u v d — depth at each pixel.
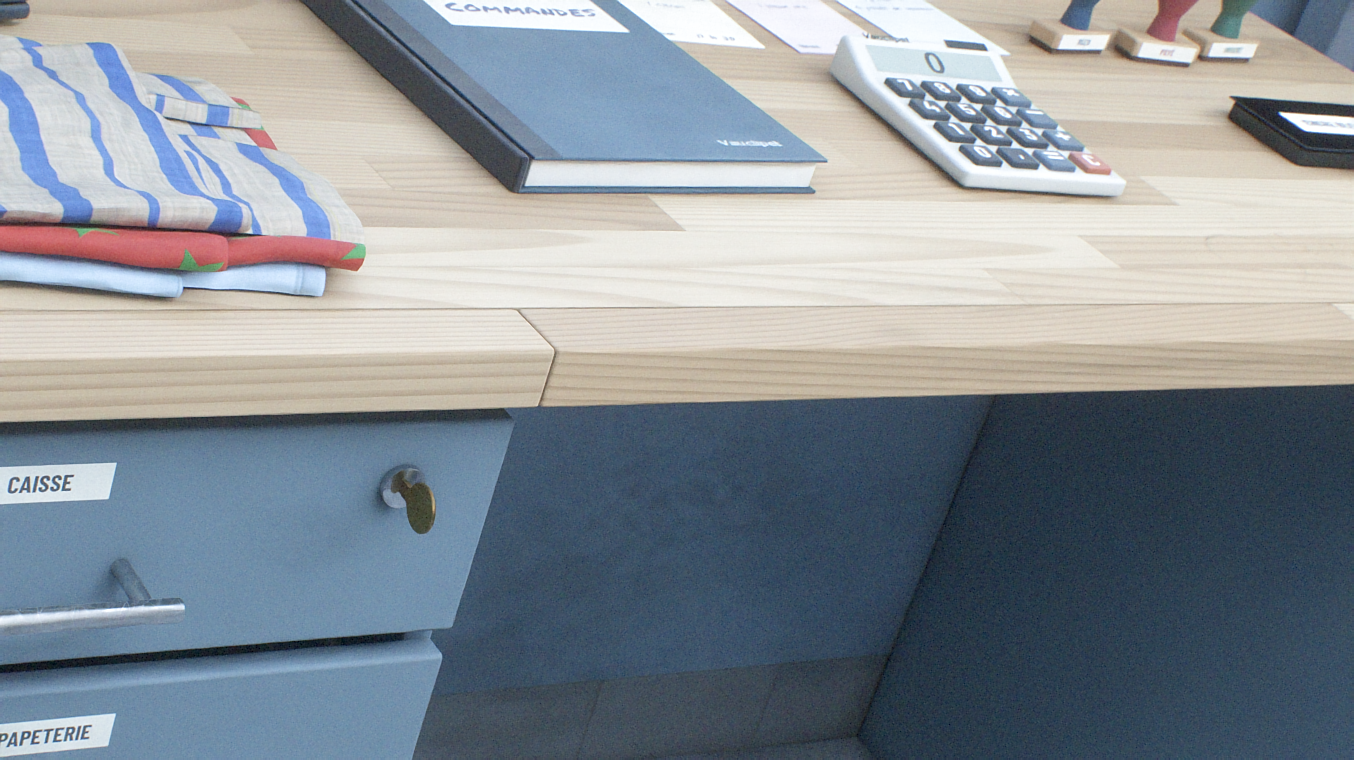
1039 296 1.476
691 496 2.255
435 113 1.476
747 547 2.325
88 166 1.228
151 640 1.266
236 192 1.269
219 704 1.310
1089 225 1.599
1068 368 1.440
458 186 1.406
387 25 1.533
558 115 1.473
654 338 1.298
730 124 1.532
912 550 2.433
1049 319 1.450
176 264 1.191
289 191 1.285
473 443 1.293
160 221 1.195
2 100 1.232
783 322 1.355
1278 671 2.100
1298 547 2.078
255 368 1.179
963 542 2.406
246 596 1.279
